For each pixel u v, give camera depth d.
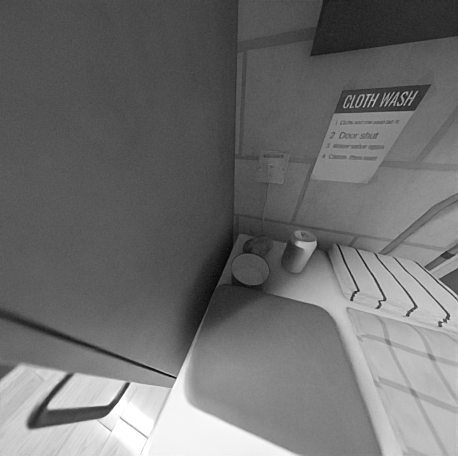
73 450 0.563
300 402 0.132
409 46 0.226
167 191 0.164
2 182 0.062
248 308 0.205
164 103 0.137
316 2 0.230
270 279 0.348
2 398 0.673
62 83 0.073
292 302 0.211
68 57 0.074
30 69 0.064
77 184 0.086
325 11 0.177
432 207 0.313
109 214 0.107
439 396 0.187
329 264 0.393
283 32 0.258
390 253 0.437
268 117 0.337
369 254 0.380
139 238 0.138
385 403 0.184
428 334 0.235
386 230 0.401
